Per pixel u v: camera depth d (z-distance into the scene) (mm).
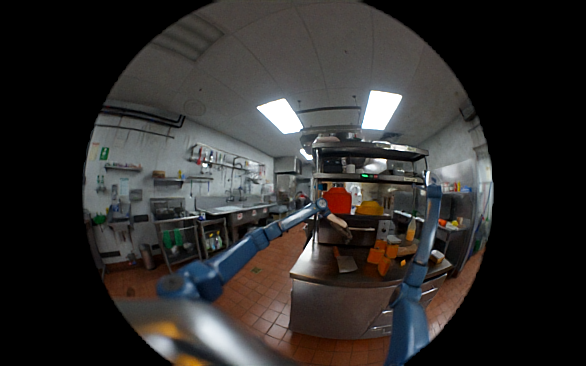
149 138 867
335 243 827
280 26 261
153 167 1064
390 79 571
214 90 1032
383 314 282
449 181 712
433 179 270
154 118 824
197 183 1989
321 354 282
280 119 2056
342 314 395
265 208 3149
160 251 1097
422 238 220
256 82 1056
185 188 1733
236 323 88
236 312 752
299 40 435
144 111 563
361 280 392
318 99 1393
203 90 954
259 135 2779
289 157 4622
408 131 1416
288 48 547
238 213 2232
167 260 845
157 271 771
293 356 290
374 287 347
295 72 904
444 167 828
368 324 292
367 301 350
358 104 1297
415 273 177
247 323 636
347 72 759
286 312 851
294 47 532
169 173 1387
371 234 715
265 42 452
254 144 3402
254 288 1215
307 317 478
